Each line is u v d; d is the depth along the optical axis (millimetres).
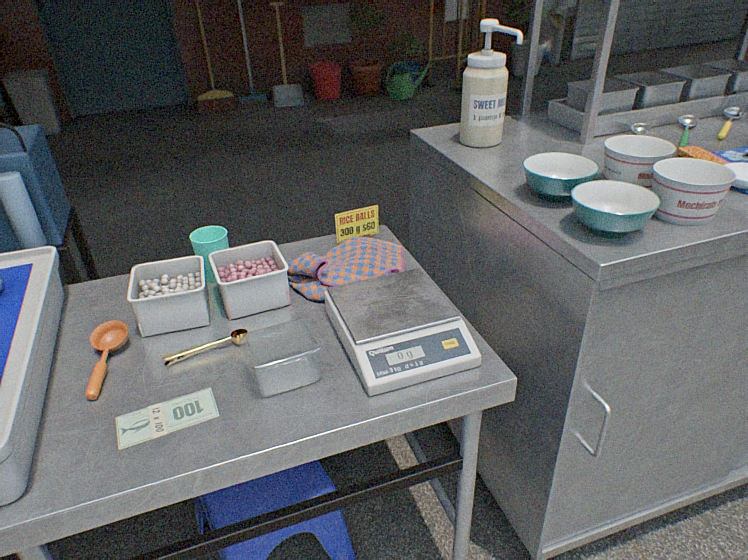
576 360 916
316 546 1373
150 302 997
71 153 3910
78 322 1082
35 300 991
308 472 1244
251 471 811
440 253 1351
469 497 1086
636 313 913
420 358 905
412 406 862
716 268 923
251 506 1177
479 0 4955
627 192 910
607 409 958
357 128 4177
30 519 722
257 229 2830
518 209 985
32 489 760
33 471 786
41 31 4234
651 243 858
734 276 951
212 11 4536
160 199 3190
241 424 843
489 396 907
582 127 1229
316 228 2817
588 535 1235
